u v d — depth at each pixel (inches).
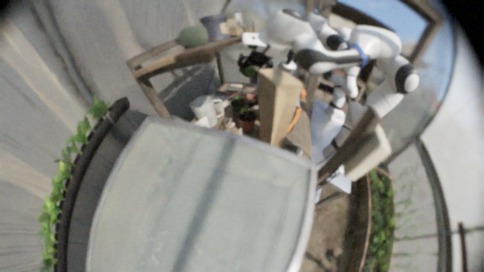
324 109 31.33
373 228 23.24
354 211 34.75
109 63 7.33
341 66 5.60
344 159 8.73
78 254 8.24
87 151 8.17
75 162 8.29
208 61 8.14
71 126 6.68
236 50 33.53
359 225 29.51
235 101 23.30
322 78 64.27
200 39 6.85
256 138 22.00
